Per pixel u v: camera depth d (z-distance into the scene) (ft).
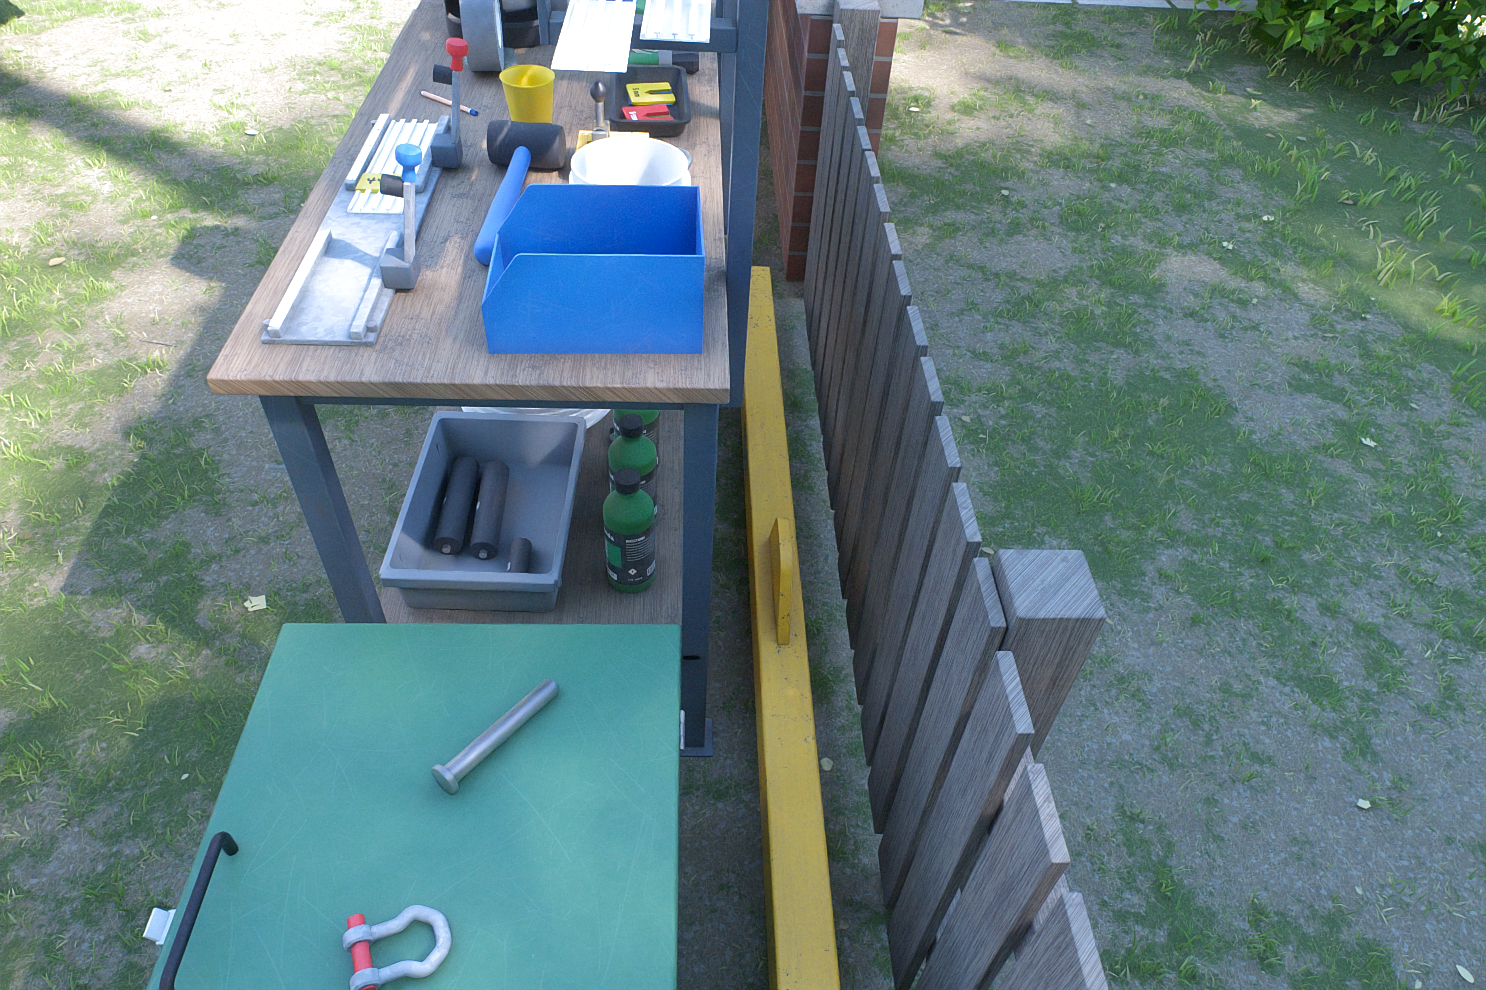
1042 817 2.679
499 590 4.633
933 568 3.821
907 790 4.232
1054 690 3.351
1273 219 9.996
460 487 5.253
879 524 4.966
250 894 3.039
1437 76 12.155
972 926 3.280
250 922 2.980
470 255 3.983
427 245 4.018
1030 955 2.718
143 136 9.999
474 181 4.417
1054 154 10.830
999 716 2.998
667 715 3.573
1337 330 8.591
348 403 3.599
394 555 4.690
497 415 5.422
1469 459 7.413
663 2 3.319
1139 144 11.048
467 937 2.984
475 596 4.765
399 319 3.648
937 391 3.951
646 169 4.181
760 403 6.644
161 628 5.718
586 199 3.652
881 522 4.956
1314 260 9.513
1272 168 10.864
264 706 3.509
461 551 5.120
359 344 3.515
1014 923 2.879
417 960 2.929
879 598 4.894
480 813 3.267
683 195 3.669
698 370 3.527
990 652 3.209
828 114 6.940
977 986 3.242
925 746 3.929
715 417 3.692
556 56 2.961
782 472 6.173
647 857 3.192
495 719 3.523
